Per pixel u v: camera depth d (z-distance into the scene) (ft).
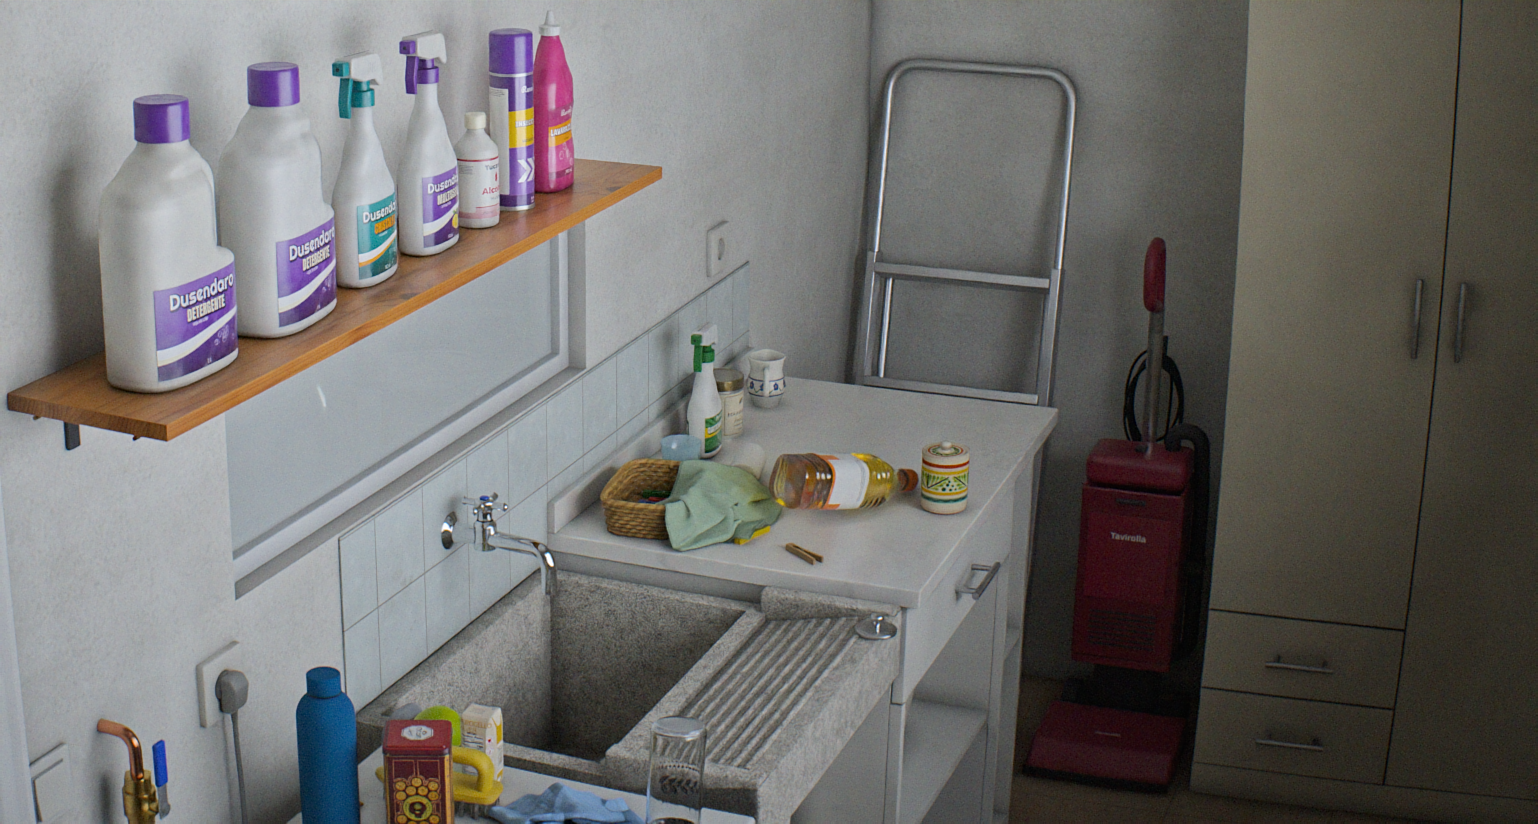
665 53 12.147
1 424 7.163
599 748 10.948
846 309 15.408
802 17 14.173
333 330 7.917
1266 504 13.278
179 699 8.172
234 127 8.363
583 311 11.395
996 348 15.438
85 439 7.590
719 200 13.024
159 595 8.033
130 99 7.751
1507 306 12.466
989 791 12.466
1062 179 14.840
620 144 11.664
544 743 10.986
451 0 9.881
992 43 15.154
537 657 10.848
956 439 12.324
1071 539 15.377
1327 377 13.012
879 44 15.511
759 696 9.450
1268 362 13.165
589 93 11.273
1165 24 14.608
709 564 10.713
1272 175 13.010
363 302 8.269
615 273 11.704
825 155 14.762
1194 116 14.604
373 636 9.506
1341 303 12.918
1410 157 12.623
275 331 7.796
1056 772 13.987
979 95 15.246
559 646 10.960
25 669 7.305
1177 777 13.945
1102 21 14.796
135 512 7.878
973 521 11.105
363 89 8.455
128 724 7.869
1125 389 14.881
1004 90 15.163
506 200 9.635
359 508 9.507
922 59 15.353
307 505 9.277
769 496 11.451
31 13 7.220
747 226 13.482
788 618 10.385
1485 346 12.553
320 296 8.008
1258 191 13.060
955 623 11.204
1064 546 15.407
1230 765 13.583
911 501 11.406
